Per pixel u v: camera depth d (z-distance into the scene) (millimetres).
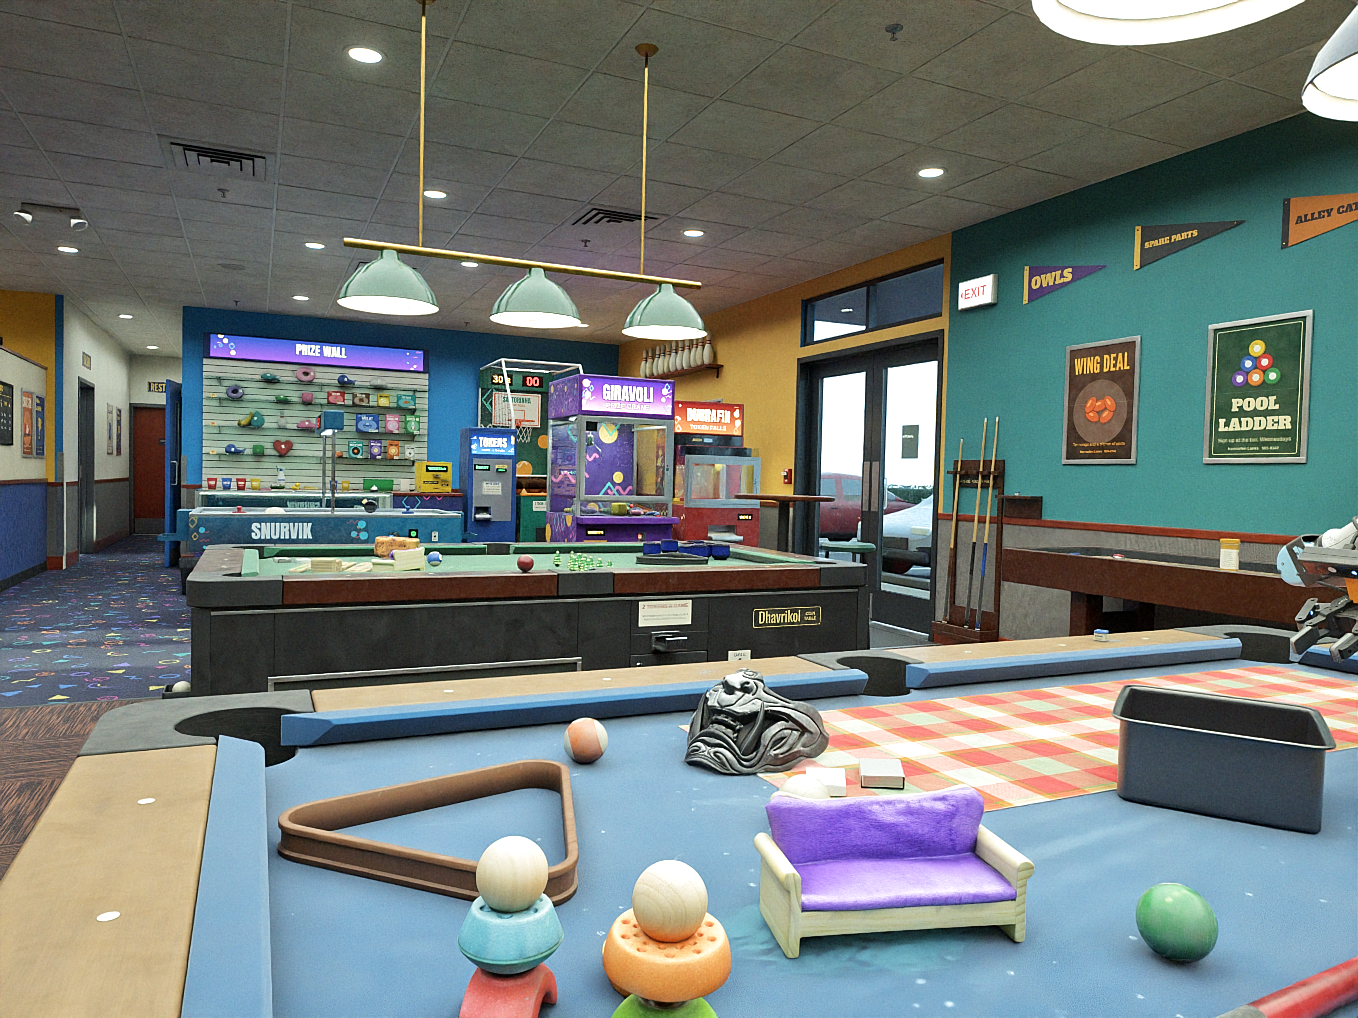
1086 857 899
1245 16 1193
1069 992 658
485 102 4354
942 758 1209
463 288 8756
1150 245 4951
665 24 3564
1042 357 5629
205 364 10130
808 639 3440
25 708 4174
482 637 2916
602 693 1353
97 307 10307
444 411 11282
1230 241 4548
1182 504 4771
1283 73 3853
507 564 3680
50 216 6343
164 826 812
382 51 3842
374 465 10913
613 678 1452
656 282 3816
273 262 7842
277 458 10462
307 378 10451
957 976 676
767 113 4403
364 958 681
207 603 2564
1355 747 1311
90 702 4299
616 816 978
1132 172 5061
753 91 4157
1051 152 4826
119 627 6311
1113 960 704
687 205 5918
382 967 669
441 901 774
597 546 4290
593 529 7419
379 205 6085
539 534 9626
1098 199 5264
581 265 7675
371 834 913
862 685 1539
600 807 1003
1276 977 685
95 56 3965
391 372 10954
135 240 7192
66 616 6712
